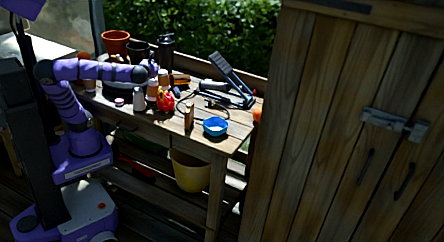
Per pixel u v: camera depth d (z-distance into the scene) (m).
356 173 1.137
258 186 1.386
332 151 1.139
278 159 1.266
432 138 0.963
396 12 0.840
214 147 1.368
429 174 1.022
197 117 1.538
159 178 1.948
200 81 1.726
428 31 0.828
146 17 4.959
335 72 1.001
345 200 1.213
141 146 2.158
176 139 1.495
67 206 1.811
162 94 1.483
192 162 2.000
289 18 0.987
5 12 2.193
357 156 1.104
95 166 1.647
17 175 2.289
